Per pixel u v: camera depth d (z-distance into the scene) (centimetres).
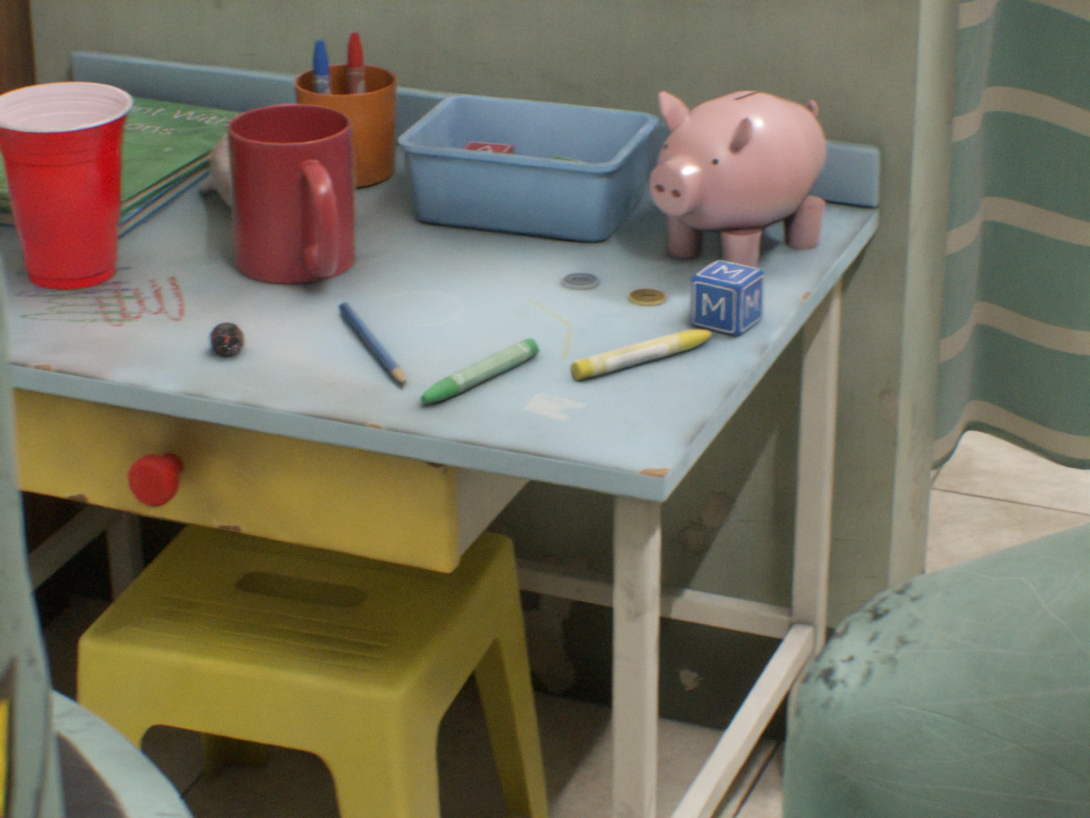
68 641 218.0
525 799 193.4
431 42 190.6
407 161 176.7
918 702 16.5
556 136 183.6
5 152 164.9
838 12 177.6
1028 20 194.7
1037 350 202.9
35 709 18.6
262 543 181.2
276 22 194.9
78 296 167.4
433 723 168.1
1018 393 206.0
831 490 188.9
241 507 157.8
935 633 16.7
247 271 169.8
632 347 156.3
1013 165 199.9
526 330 161.8
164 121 192.9
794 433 192.1
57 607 221.4
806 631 191.1
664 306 165.2
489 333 161.5
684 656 203.7
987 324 206.3
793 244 173.8
